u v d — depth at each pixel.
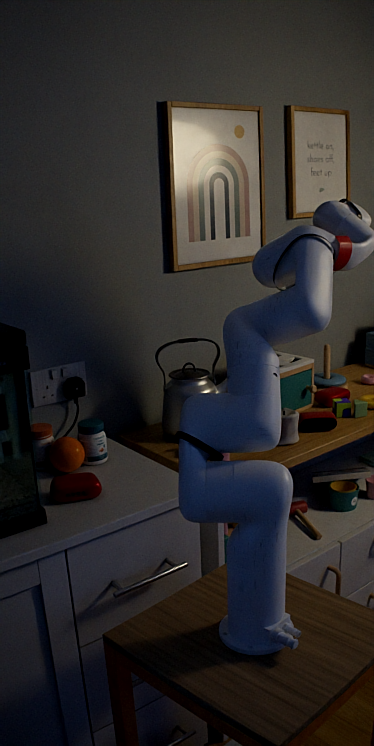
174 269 1.729
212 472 1.011
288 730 0.885
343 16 1.974
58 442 1.419
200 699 0.958
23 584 1.144
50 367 1.579
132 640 1.099
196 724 1.508
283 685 0.977
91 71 1.496
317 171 1.999
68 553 1.192
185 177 1.702
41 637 1.197
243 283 1.916
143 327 1.729
